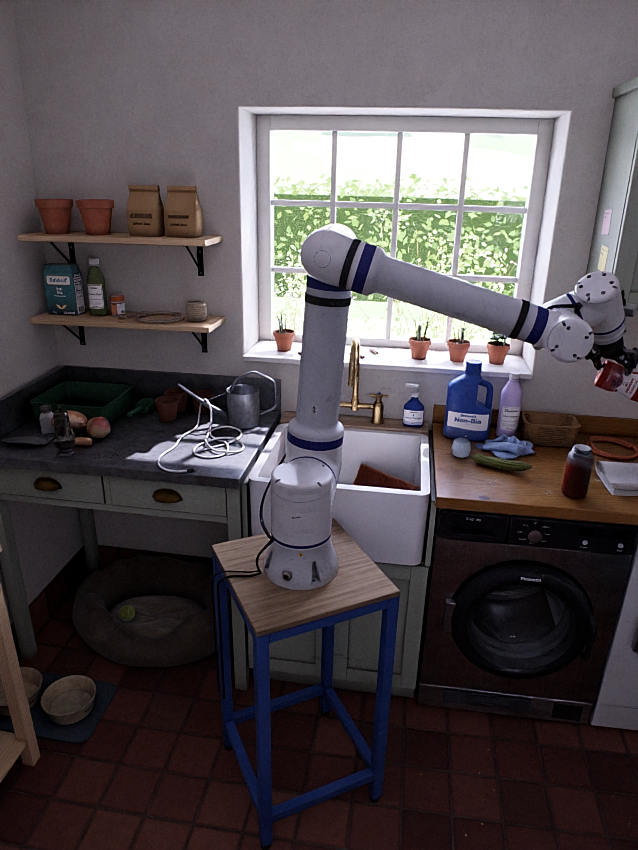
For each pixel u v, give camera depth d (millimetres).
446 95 1948
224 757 1964
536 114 2029
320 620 1461
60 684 2163
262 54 1983
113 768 1914
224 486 1885
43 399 2306
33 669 2205
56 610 2618
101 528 2793
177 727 2069
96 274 2233
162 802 1812
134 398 2498
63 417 1946
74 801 1805
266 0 1924
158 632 2421
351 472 2335
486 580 1887
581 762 1968
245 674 2200
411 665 2084
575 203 2007
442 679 2106
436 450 2100
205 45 1997
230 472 1908
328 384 1576
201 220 2131
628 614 1902
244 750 1839
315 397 1587
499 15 1845
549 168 2174
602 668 1993
